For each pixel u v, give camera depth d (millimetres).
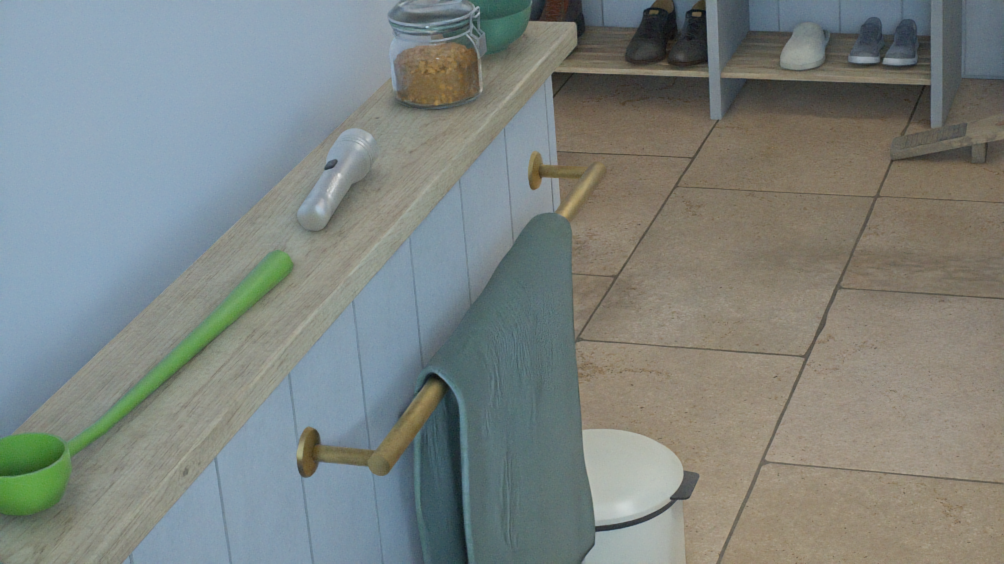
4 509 1629
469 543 2153
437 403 2097
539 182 2624
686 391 4100
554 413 2432
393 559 2253
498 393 2200
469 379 2135
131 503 1658
